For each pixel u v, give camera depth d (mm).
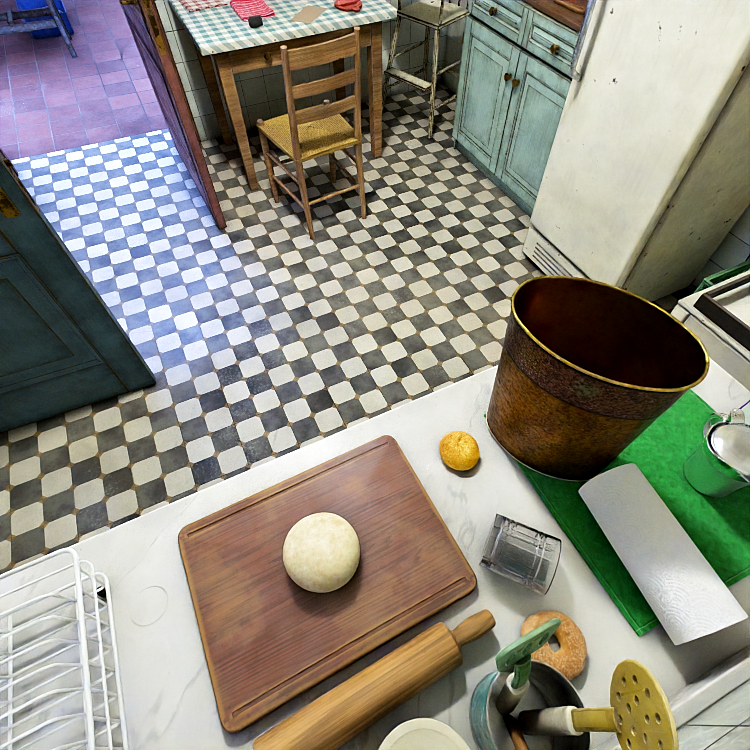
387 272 2462
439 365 2108
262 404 1998
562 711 548
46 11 3912
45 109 3449
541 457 819
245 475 868
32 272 1492
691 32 1414
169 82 2072
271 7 2501
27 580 771
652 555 690
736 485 776
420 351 2155
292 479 840
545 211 2204
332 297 2361
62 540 1684
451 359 2127
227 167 3034
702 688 630
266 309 2317
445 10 2925
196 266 2500
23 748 633
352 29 2493
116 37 4160
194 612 739
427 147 3151
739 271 1927
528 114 2401
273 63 2444
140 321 2278
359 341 2193
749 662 646
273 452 1868
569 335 801
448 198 2826
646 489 738
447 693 676
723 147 1590
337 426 1933
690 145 1525
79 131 3281
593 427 698
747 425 793
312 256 2540
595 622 726
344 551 710
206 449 1879
